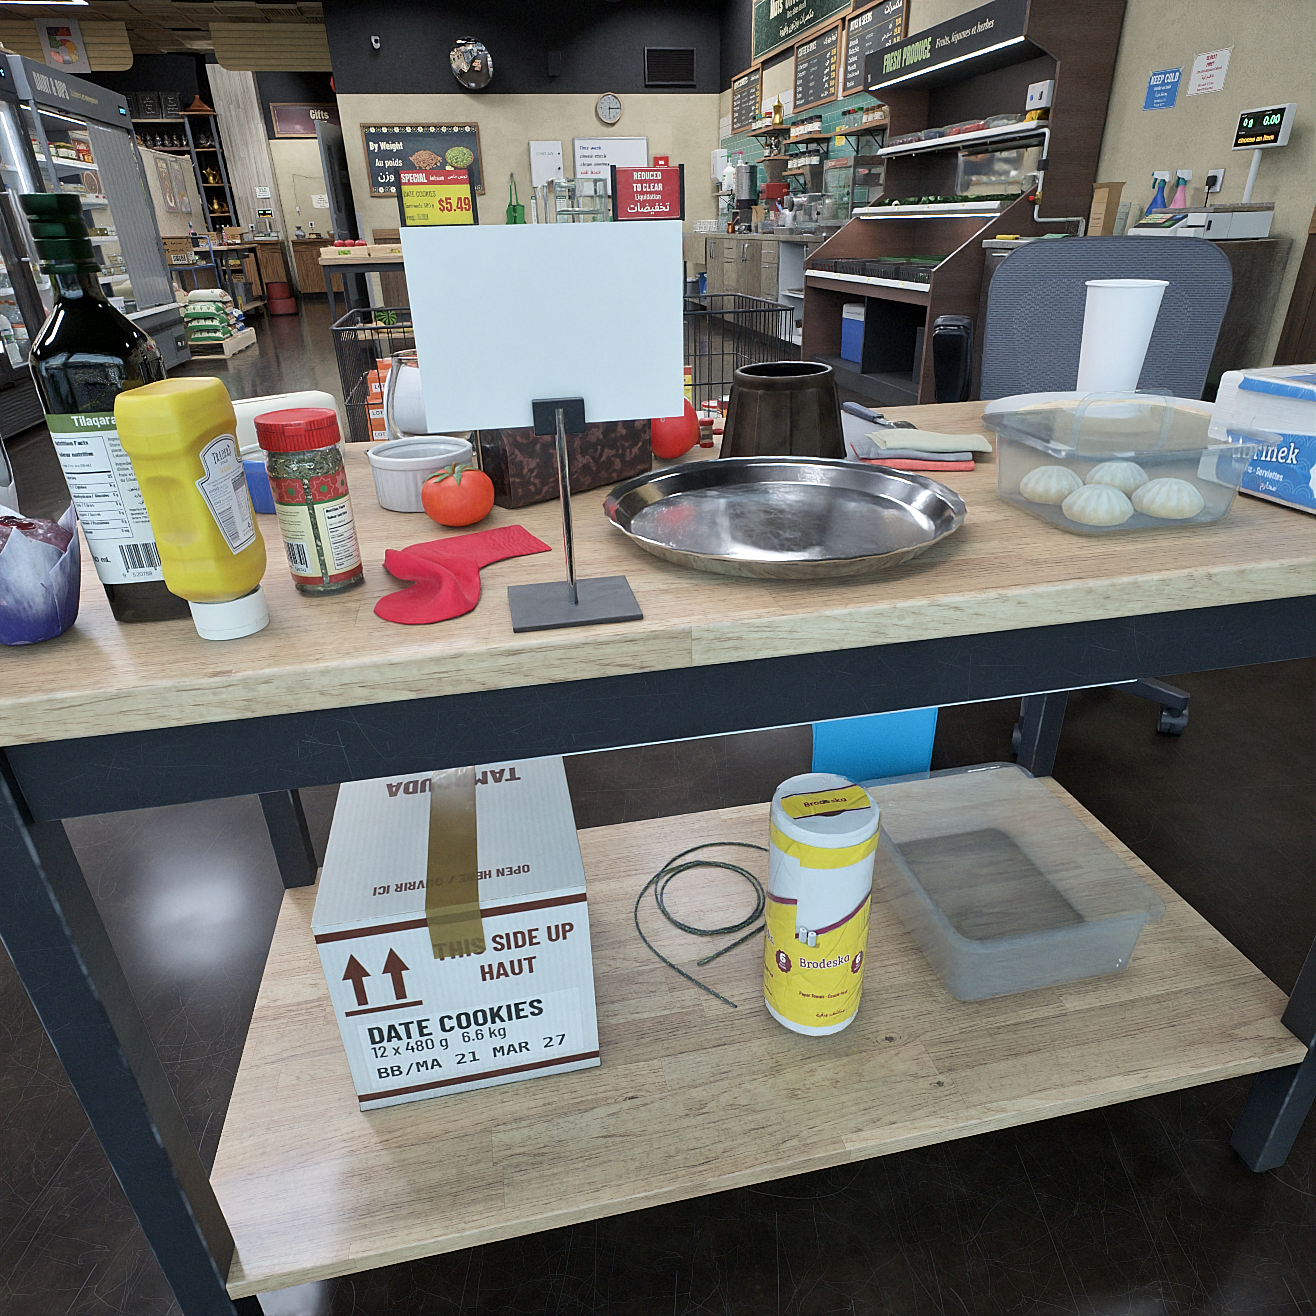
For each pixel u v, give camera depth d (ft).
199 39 40.280
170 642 1.730
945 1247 3.170
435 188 8.630
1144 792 5.613
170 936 4.668
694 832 4.200
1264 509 2.321
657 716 1.938
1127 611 1.952
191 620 1.826
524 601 1.841
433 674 1.679
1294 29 10.901
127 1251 3.225
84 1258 3.207
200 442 1.560
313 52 37.958
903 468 2.745
